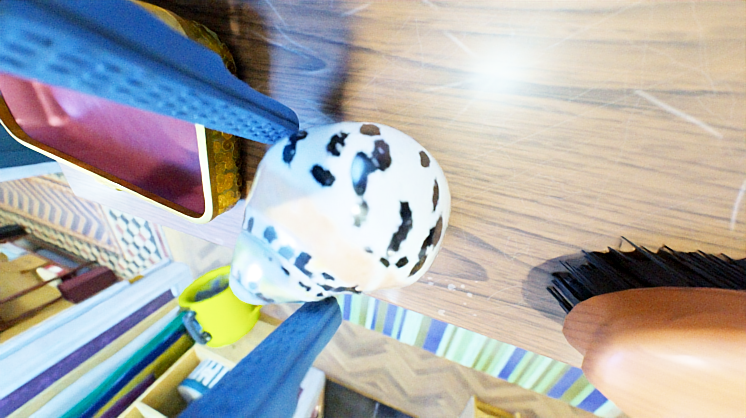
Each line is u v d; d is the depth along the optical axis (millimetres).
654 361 62
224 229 168
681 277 73
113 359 1510
